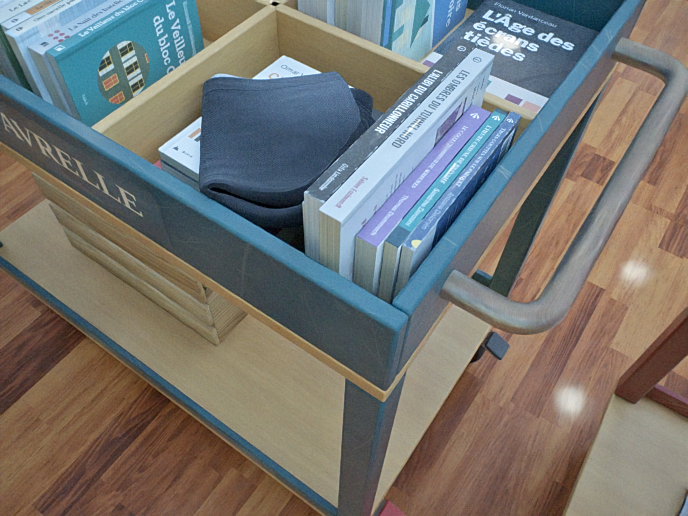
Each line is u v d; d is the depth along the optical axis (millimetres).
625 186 506
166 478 1137
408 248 416
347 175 411
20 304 1357
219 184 443
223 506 1110
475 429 1210
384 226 426
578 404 1248
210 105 547
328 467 974
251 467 1154
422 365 1087
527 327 429
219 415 1021
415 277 410
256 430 1007
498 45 674
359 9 607
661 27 2093
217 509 1106
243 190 448
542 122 509
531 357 1310
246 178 491
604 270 1456
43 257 1208
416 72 576
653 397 1051
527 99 617
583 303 1398
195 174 521
